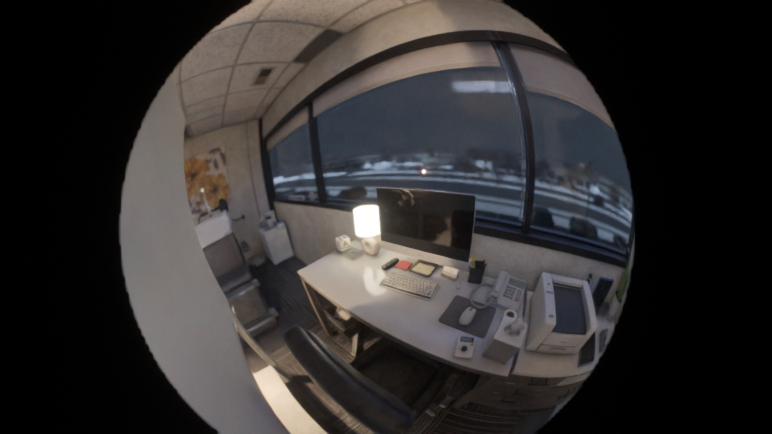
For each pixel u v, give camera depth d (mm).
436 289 831
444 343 542
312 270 1127
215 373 133
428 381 553
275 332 1377
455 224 769
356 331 764
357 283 972
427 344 556
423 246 925
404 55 692
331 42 832
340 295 886
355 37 720
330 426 540
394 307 775
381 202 1015
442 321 645
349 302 833
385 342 822
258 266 2639
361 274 1049
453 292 799
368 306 798
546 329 309
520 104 466
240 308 1153
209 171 1767
